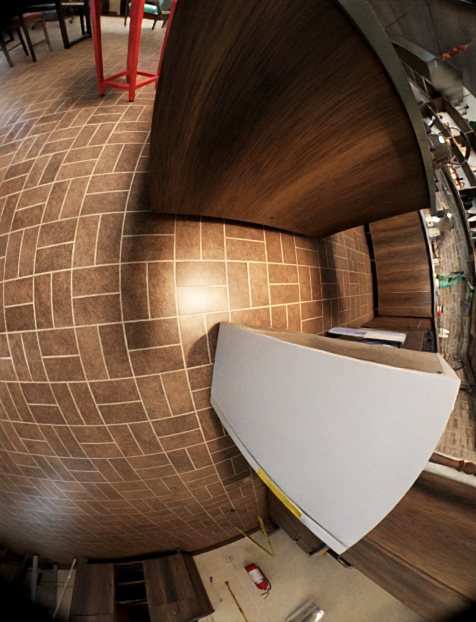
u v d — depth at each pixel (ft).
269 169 1.306
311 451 0.752
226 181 1.460
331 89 0.359
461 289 3.305
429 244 3.533
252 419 1.373
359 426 0.581
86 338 1.550
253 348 1.609
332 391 0.791
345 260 4.848
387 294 5.470
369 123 0.541
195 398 2.413
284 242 3.421
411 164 0.769
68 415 1.137
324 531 0.319
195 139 0.818
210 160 1.102
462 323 3.291
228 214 2.248
